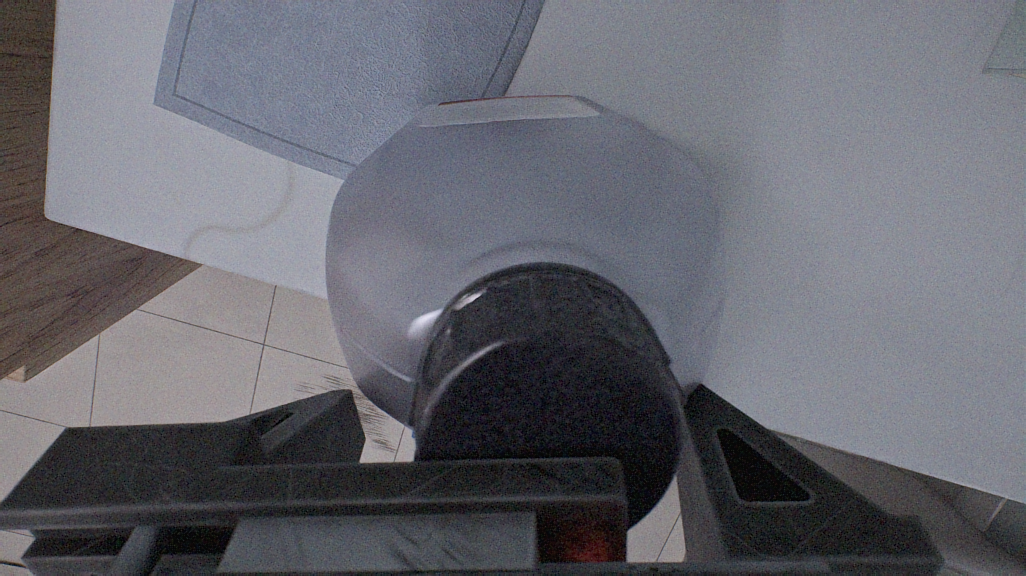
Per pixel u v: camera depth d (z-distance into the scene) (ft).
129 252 1.739
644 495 0.309
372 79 0.992
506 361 0.282
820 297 1.105
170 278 2.064
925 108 0.995
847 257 1.079
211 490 0.290
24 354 1.425
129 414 4.257
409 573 0.246
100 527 0.294
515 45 0.972
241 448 0.315
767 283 1.098
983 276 1.086
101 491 0.296
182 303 3.977
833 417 1.185
